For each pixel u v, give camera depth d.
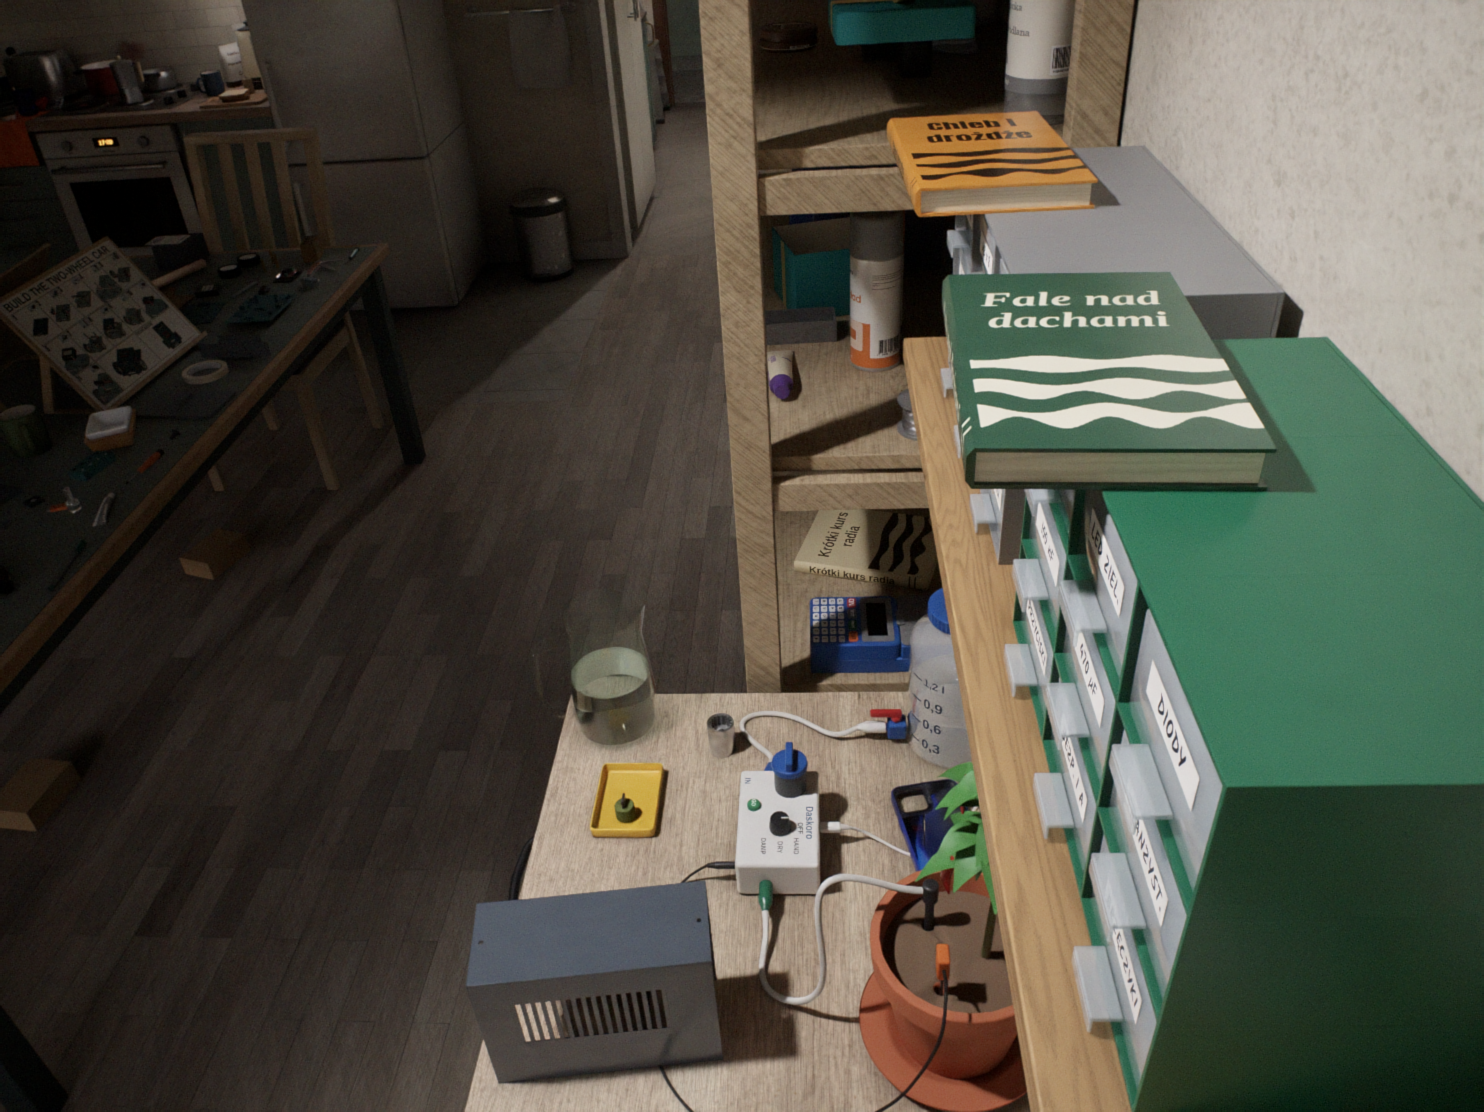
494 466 3.715
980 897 0.970
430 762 2.573
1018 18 1.018
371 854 2.353
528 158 5.101
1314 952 0.370
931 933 0.942
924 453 0.879
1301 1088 0.417
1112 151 0.882
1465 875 0.345
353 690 2.801
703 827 1.197
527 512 3.461
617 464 3.678
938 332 1.506
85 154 4.558
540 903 0.950
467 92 4.947
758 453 1.211
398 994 2.067
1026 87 1.042
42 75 4.765
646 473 3.618
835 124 1.123
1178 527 0.441
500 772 2.534
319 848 2.374
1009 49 1.043
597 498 3.506
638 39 5.577
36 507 2.181
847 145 1.055
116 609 3.155
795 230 1.623
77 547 2.024
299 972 2.118
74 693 2.853
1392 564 0.413
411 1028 2.007
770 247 1.825
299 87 4.333
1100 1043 0.461
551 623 2.985
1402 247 0.527
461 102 4.973
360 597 3.135
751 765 1.270
